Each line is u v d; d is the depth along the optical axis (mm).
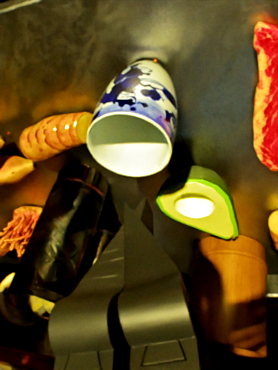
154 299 93
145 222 148
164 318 90
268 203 363
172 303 91
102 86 288
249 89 262
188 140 317
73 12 240
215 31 232
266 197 356
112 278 116
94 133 235
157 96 214
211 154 325
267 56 228
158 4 225
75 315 98
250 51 237
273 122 269
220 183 309
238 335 341
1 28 260
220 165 334
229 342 336
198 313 376
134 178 375
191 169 320
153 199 398
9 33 263
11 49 275
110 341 93
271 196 354
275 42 218
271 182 338
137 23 239
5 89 310
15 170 365
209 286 387
